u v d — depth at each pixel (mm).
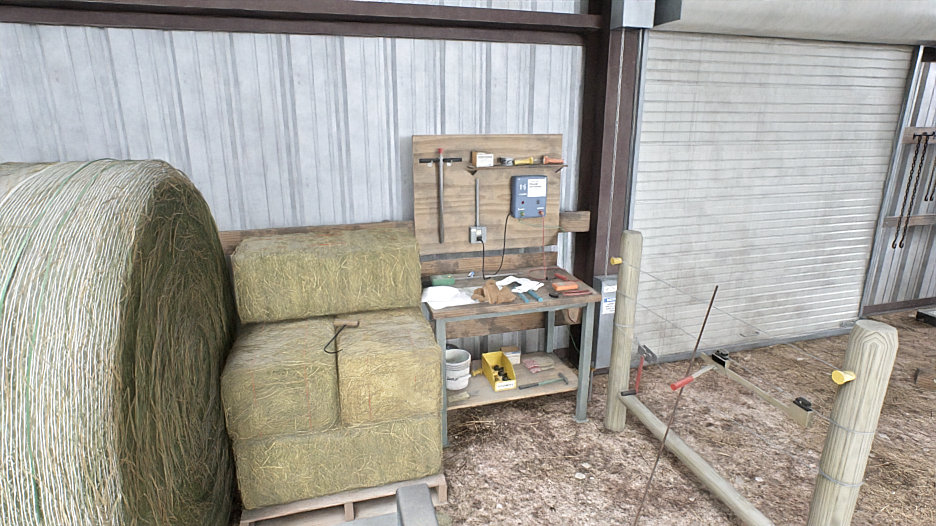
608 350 3498
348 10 2688
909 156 4401
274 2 2582
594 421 3102
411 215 3287
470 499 2466
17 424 1181
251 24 2745
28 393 1193
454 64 3111
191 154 2834
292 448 2171
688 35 3260
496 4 3086
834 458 1611
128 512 1298
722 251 3773
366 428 2259
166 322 1722
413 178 3011
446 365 3004
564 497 2479
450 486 2553
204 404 2058
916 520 2335
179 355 1818
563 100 3371
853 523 2316
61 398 1201
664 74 3285
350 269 2512
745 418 3126
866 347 1489
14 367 1196
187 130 2797
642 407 2748
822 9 3034
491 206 3191
